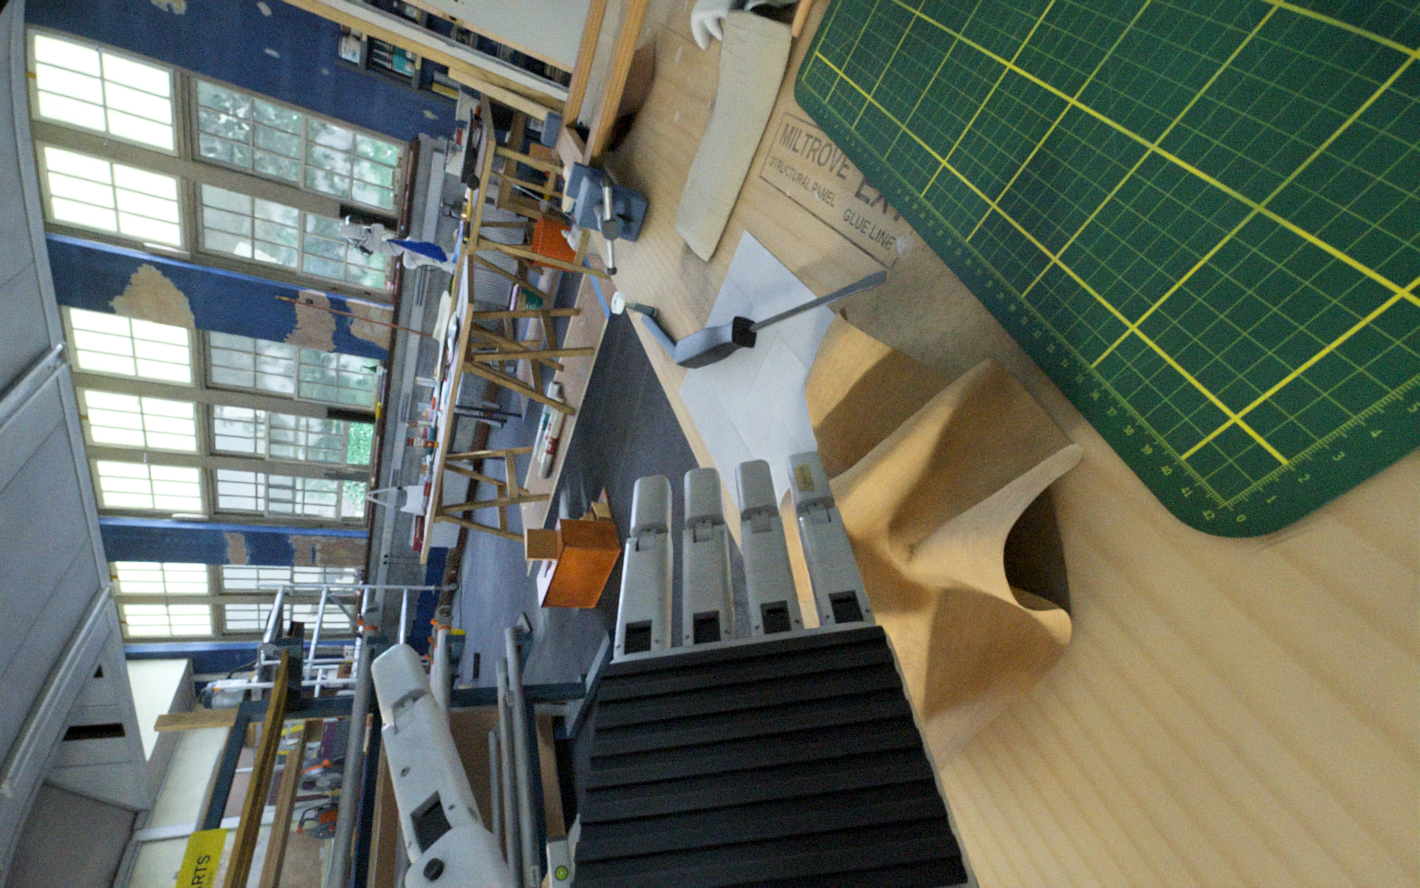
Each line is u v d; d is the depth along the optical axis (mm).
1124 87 239
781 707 135
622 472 2925
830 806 115
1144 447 217
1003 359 278
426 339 6500
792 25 469
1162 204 221
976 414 266
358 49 4620
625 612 178
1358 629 166
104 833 6837
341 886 1718
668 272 665
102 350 5705
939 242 316
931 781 116
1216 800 190
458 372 3354
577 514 3531
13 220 3470
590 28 950
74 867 6403
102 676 5904
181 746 8002
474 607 6808
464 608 7576
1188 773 197
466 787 155
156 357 5896
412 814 146
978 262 293
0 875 3995
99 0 4195
